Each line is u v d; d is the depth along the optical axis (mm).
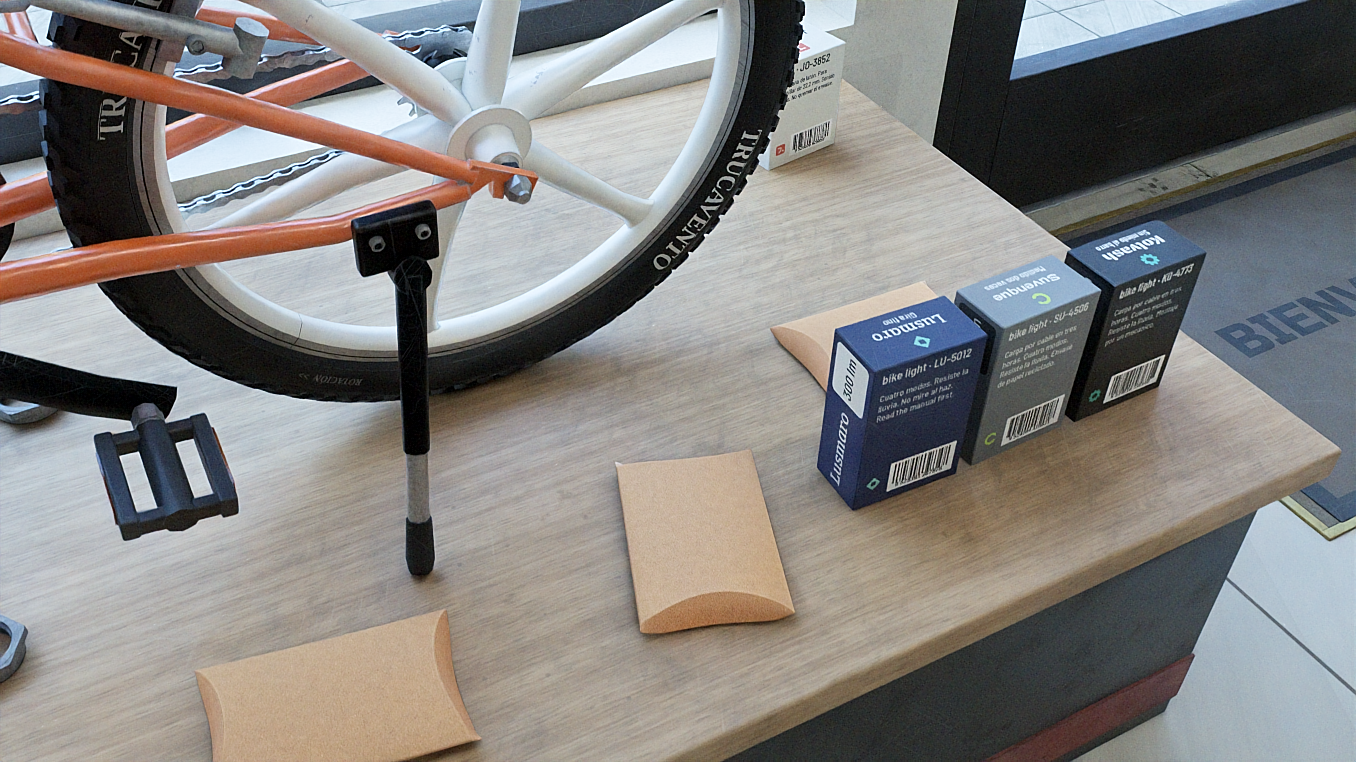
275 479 909
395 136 795
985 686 970
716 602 809
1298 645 1269
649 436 952
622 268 978
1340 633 1282
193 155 1206
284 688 747
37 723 753
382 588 835
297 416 961
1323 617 1298
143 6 643
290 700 740
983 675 957
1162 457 946
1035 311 864
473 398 980
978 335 843
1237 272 1747
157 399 750
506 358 974
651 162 1253
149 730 750
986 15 1584
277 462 923
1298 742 1184
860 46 1479
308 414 963
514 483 911
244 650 795
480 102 788
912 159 1267
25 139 1179
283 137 1235
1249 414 985
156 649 795
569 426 958
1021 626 938
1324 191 1911
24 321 1041
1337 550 1368
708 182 951
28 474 908
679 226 968
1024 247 1153
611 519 886
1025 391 911
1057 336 890
